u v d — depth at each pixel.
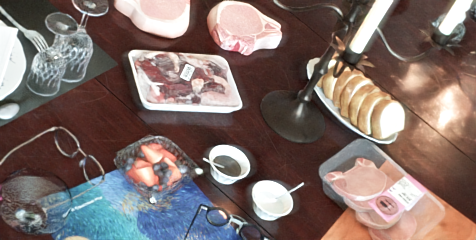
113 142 1.742
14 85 1.714
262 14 2.103
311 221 1.785
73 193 1.632
